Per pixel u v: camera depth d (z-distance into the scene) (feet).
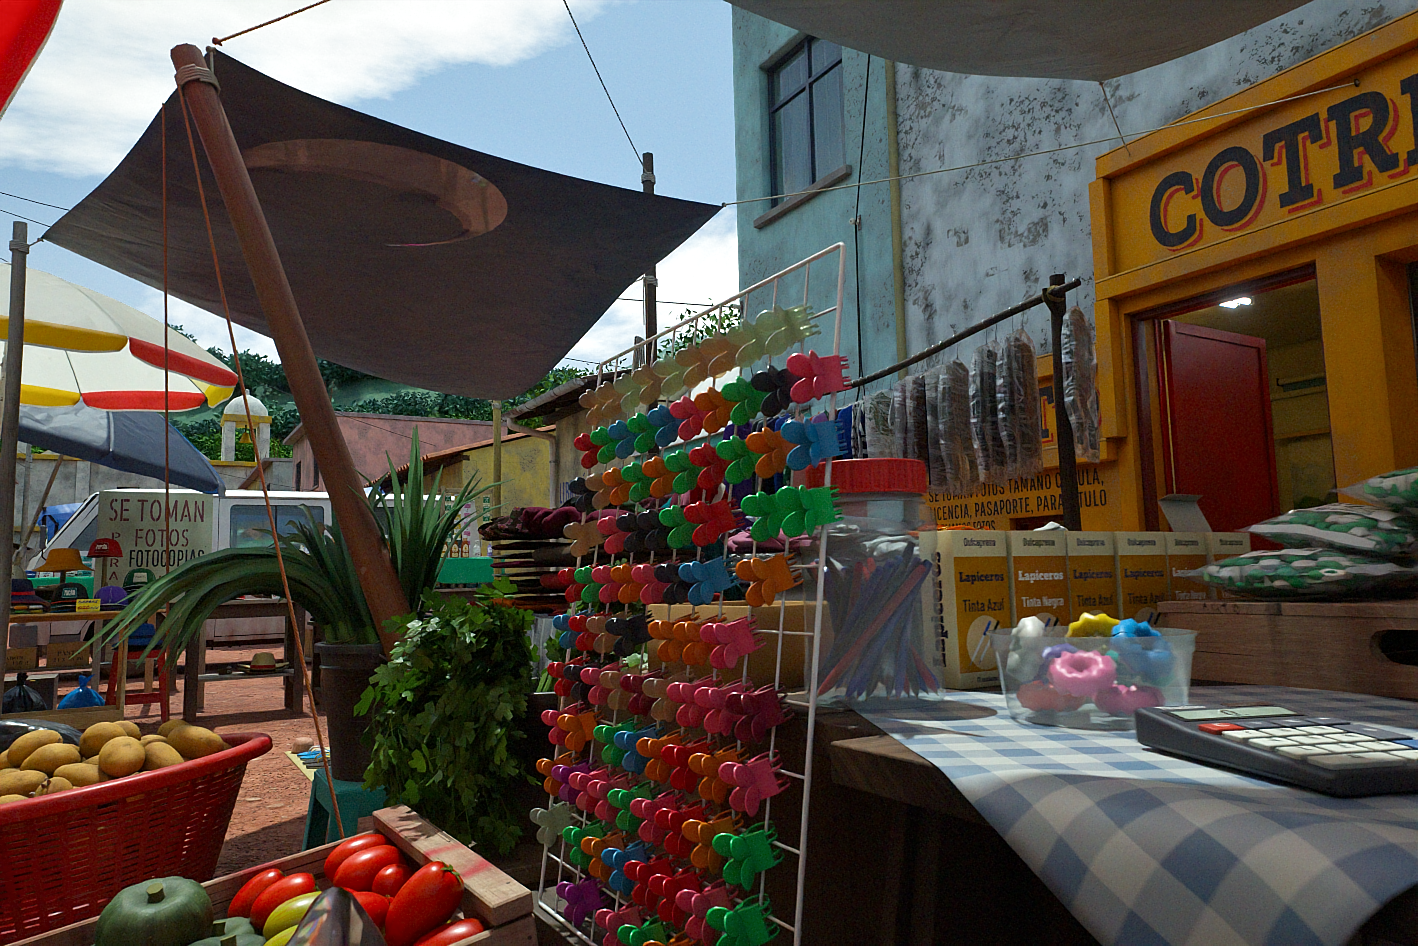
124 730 4.713
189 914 3.280
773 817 3.002
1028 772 1.678
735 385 2.845
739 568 2.620
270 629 32.917
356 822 5.526
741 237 24.695
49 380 16.164
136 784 3.990
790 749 3.061
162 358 12.952
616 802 3.047
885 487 2.623
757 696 2.525
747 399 2.786
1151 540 3.502
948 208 18.642
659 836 2.848
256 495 33.389
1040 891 2.853
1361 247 12.030
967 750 1.948
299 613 21.115
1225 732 1.728
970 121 18.242
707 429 2.987
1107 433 14.740
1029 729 2.192
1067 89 16.319
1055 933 2.862
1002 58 9.603
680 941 2.731
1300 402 23.735
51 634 29.870
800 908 2.332
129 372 16.080
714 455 2.912
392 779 4.415
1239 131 13.415
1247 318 21.821
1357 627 2.738
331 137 7.494
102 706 18.301
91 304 12.691
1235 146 13.441
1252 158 13.228
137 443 18.115
